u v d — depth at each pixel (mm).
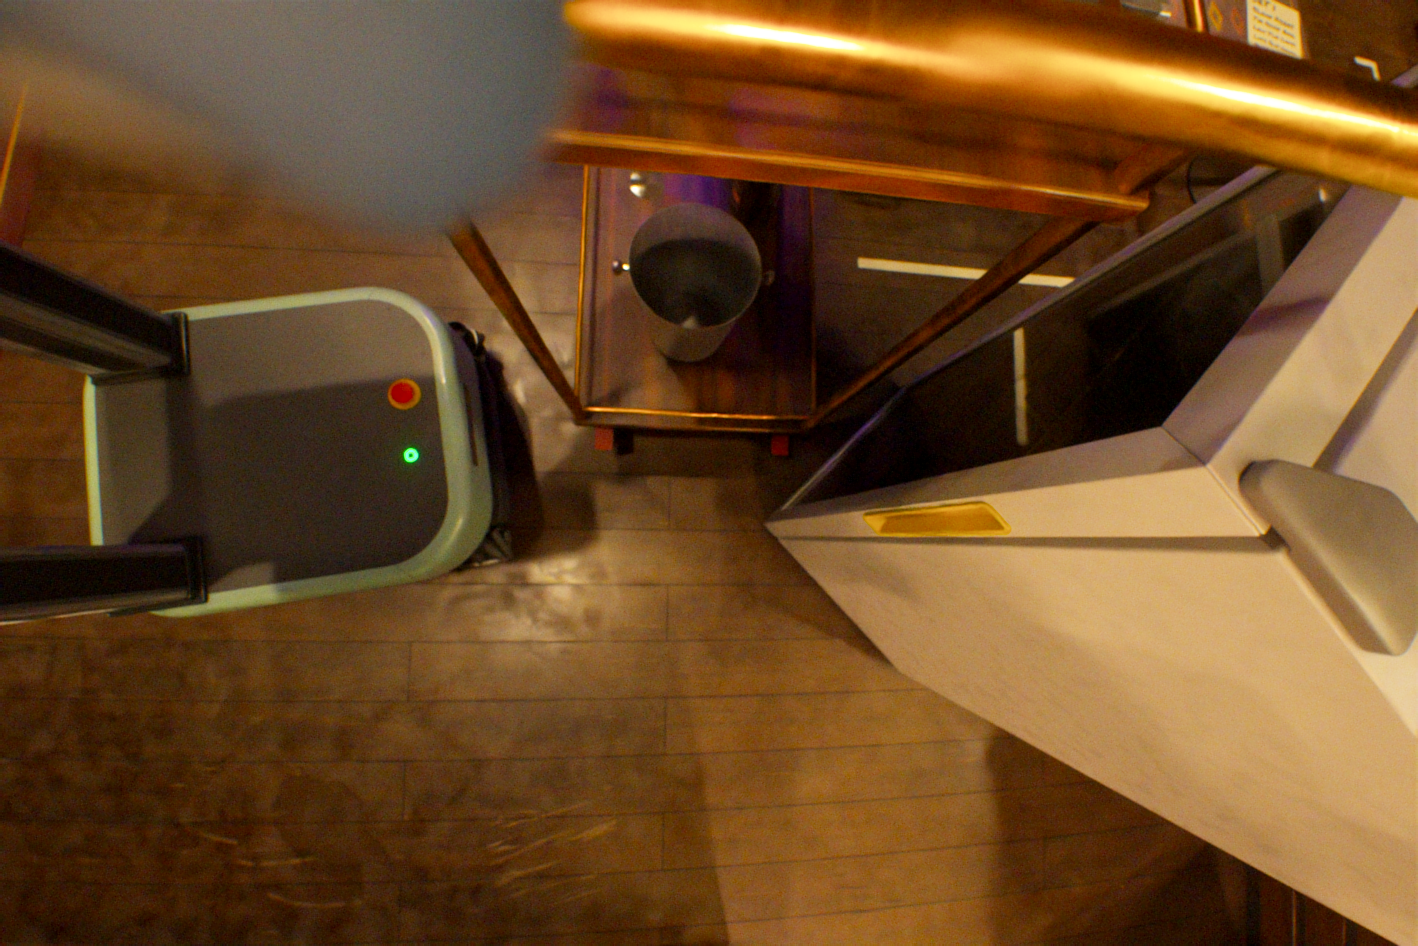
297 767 887
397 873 890
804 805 988
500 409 991
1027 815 1041
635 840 945
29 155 920
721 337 747
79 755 844
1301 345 196
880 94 101
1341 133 104
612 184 864
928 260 1135
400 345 725
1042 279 1166
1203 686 278
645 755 962
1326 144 107
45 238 916
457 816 912
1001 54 93
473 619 948
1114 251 1202
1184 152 227
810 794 992
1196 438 202
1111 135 112
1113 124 106
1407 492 196
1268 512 179
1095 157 259
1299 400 193
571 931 916
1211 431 198
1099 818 1060
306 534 686
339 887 876
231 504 678
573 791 940
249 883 859
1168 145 113
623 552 993
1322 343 197
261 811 873
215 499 676
